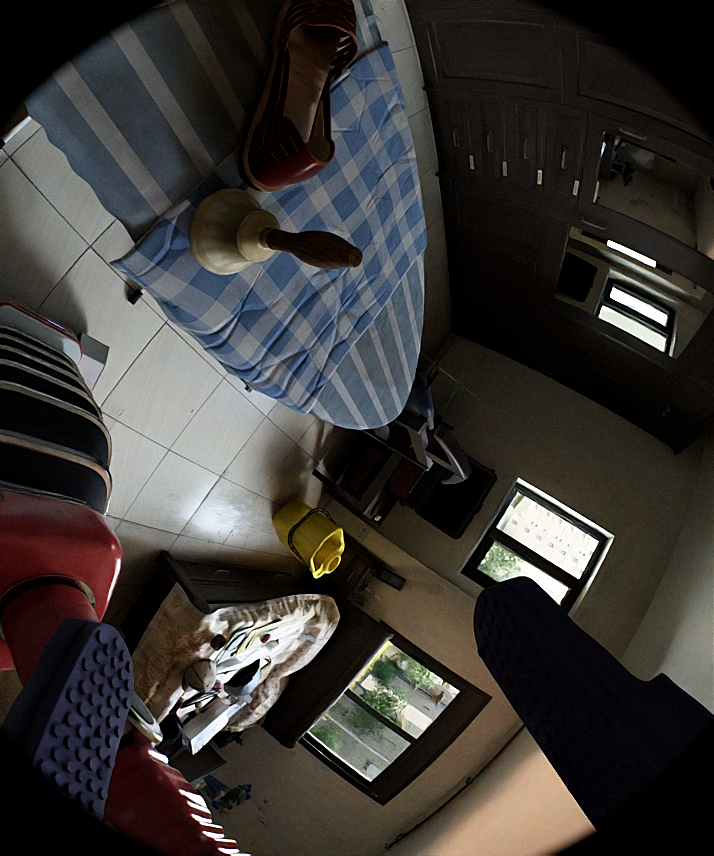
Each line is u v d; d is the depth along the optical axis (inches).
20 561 10.86
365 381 24.29
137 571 59.58
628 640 72.12
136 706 10.52
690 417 73.71
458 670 109.10
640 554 81.41
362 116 11.83
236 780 104.38
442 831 66.86
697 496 77.24
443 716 102.86
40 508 12.89
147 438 49.93
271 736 112.75
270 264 13.16
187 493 62.76
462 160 64.28
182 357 48.68
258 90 7.96
